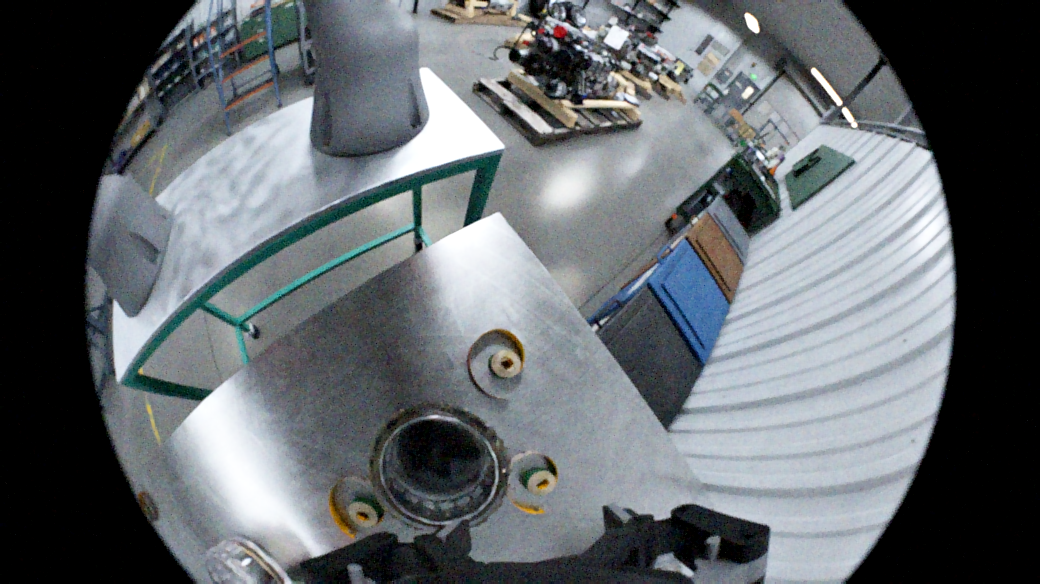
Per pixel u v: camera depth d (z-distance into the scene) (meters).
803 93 3.582
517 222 1.536
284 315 0.952
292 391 0.223
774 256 1.009
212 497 0.100
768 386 0.499
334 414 0.233
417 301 0.312
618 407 0.340
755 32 3.466
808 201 0.962
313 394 0.232
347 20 0.163
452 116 0.443
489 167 0.477
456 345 0.308
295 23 1.444
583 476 0.290
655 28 6.088
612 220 1.808
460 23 2.828
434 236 1.344
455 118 0.442
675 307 0.833
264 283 0.953
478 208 0.595
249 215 0.255
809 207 0.927
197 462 0.110
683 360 0.751
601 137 2.253
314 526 0.165
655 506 0.295
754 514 0.241
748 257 1.301
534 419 0.302
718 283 0.996
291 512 0.160
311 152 0.324
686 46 5.879
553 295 0.372
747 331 0.795
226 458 0.145
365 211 1.270
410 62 0.283
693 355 0.822
